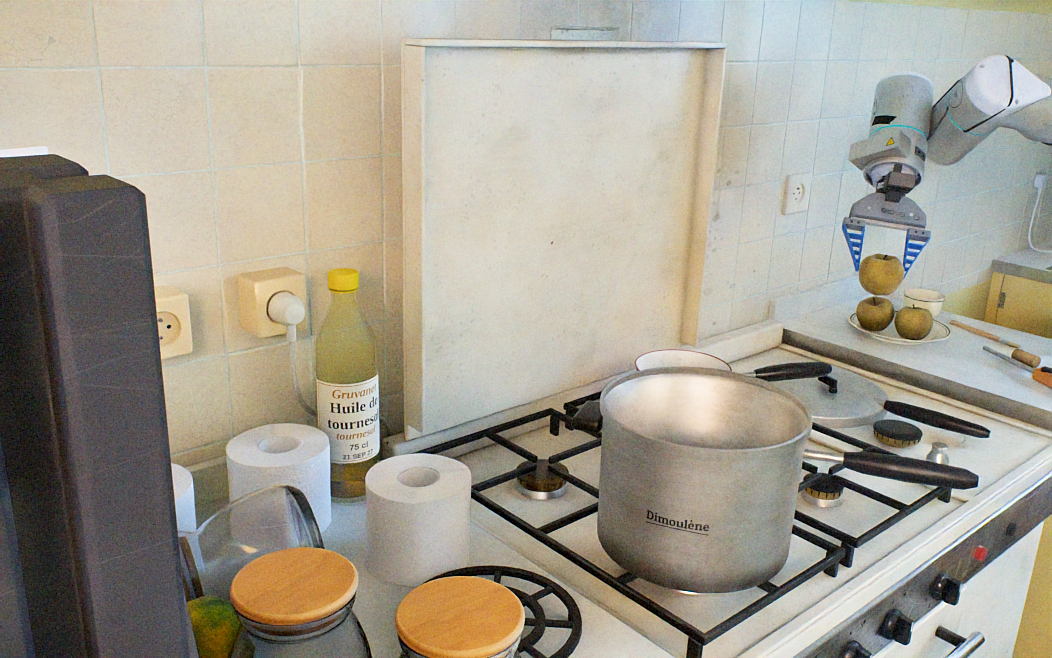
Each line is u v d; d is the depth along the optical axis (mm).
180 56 990
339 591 743
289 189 1114
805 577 1022
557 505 1222
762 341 1797
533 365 1361
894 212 1570
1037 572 1952
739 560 967
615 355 1480
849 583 1067
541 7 1297
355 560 1030
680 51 1397
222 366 1115
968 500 1268
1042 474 1407
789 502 986
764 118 1709
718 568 965
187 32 989
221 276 1086
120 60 952
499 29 1259
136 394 152
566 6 1327
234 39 1024
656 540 971
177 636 169
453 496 974
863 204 1582
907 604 1161
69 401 146
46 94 915
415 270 1149
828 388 1547
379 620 932
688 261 1540
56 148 933
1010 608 1526
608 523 1024
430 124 1133
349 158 1159
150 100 982
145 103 979
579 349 1419
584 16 1355
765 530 968
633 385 1103
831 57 1801
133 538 158
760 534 966
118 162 976
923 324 1768
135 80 967
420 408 1198
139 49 961
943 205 2289
